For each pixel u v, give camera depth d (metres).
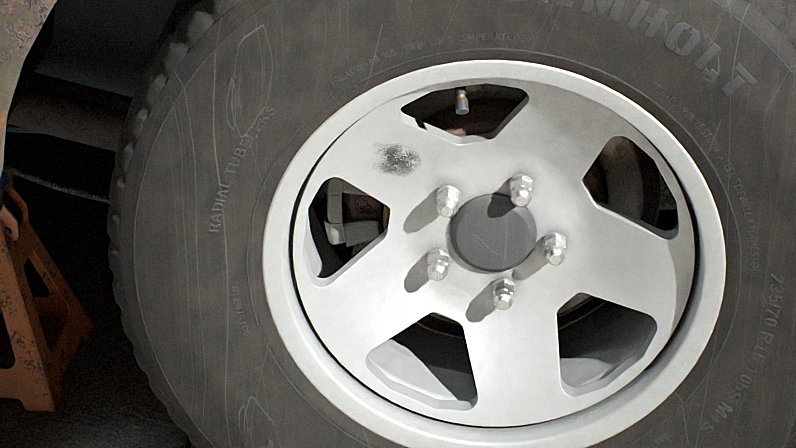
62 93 1.981
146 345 1.720
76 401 2.177
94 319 2.330
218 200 1.636
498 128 1.678
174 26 1.631
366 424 1.757
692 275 1.684
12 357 2.255
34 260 2.240
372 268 1.739
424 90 1.615
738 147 1.581
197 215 1.642
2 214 2.121
